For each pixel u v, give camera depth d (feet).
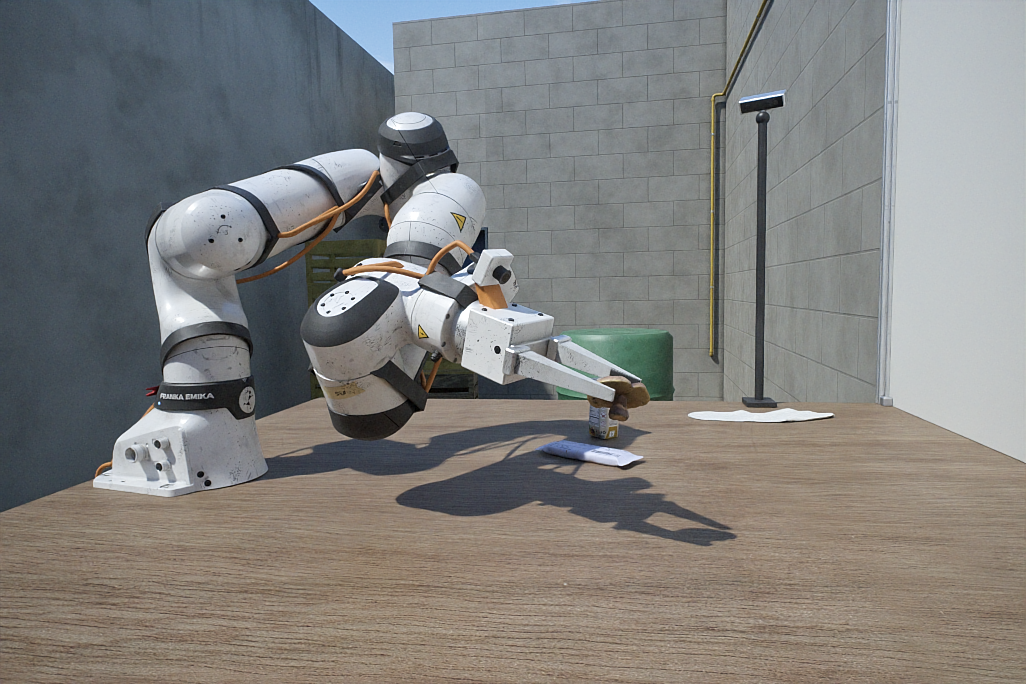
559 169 17.100
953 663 1.379
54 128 9.034
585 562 1.924
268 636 1.541
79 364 9.427
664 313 16.895
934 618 1.565
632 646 1.468
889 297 4.278
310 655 1.456
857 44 6.488
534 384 17.744
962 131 3.393
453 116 17.532
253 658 1.449
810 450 3.177
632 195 16.792
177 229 2.493
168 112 11.231
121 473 2.818
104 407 9.866
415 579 1.832
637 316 17.038
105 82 9.903
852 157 6.649
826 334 7.585
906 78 4.049
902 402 4.132
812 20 8.150
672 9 16.205
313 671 1.394
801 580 1.780
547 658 1.426
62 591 1.799
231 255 2.556
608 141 16.791
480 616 1.616
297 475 2.910
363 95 19.230
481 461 3.089
